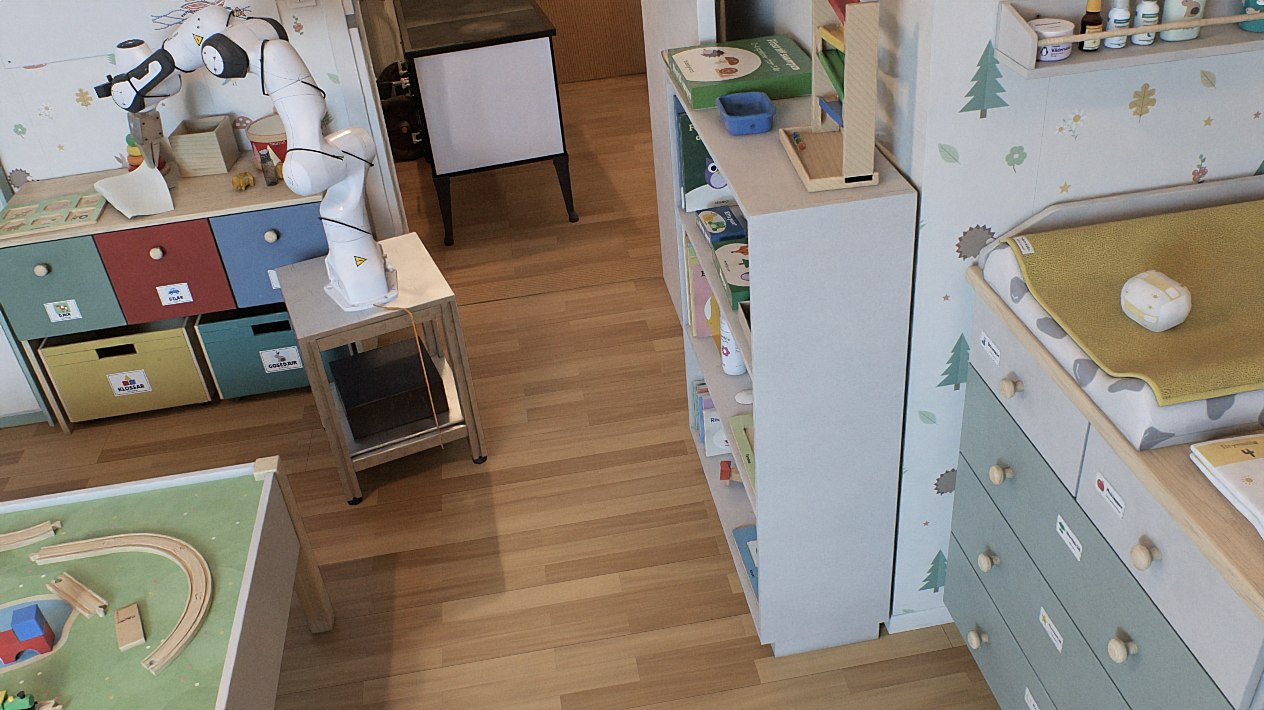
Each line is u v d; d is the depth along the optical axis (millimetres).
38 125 3106
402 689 2274
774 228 1706
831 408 1922
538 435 2995
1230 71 1699
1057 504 1625
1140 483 1377
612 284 3689
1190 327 1516
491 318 3563
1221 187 1771
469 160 3927
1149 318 1498
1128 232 1685
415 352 2946
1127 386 1374
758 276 1749
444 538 2667
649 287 3650
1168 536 1329
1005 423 1771
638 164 4553
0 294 2897
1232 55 1684
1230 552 1202
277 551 2102
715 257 2208
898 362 1890
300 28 3081
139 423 3210
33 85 3044
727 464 2610
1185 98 1713
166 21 2999
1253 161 1798
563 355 3334
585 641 2346
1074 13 1590
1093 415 1445
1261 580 1163
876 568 2164
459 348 2706
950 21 1581
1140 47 1561
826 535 2091
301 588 2351
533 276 3786
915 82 1684
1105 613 1523
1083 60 1533
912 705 2132
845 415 1935
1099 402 1442
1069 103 1685
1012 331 1658
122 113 3128
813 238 1727
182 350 3098
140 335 3051
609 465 2857
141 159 3067
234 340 3108
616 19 5357
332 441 2681
